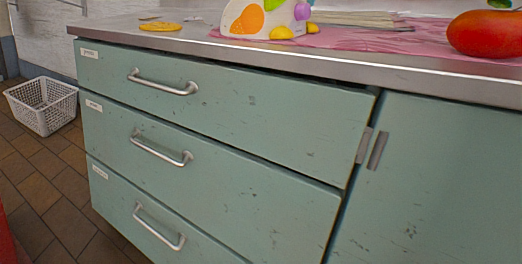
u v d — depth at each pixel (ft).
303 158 1.034
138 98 1.644
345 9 2.113
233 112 1.198
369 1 2.000
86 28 1.784
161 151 1.628
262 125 1.117
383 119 0.828
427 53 0.849
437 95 0.712
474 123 0.697
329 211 1.020
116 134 1.934
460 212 0.763
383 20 1.338
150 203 1.869
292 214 1.132
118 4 4.107
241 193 1.290
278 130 1.074
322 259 1.152
